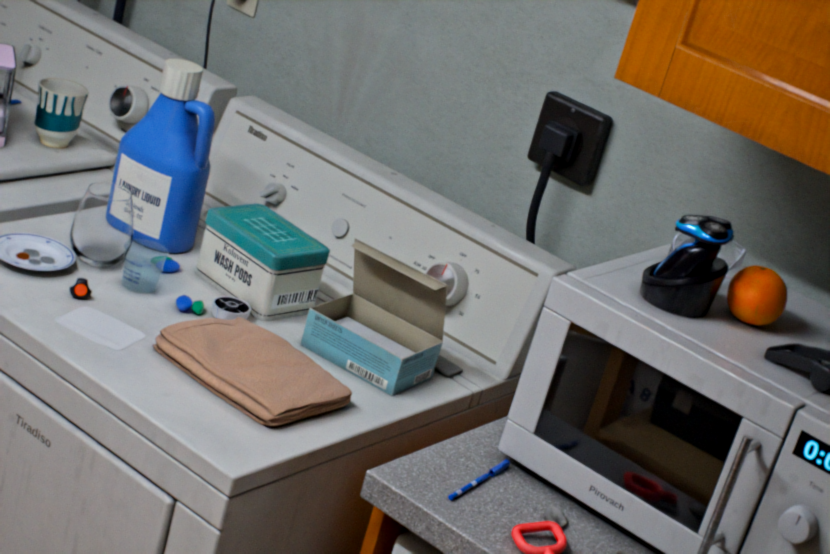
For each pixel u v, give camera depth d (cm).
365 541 211.0
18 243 233.3
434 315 226.7
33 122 274.9
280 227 239.5
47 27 291.2
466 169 263.5
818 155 191.3
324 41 277.6
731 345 198.4
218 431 201.5
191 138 241.6
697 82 199.5
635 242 246.1
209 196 268.1
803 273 229.9
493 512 202.0
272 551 207.1
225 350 215.4
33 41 292.7
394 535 213.1
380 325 233.8
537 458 210.4
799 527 186.2
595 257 251.0
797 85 192.3
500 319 237.5
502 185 259.6
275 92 286.6
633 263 215.8
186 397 207.3
